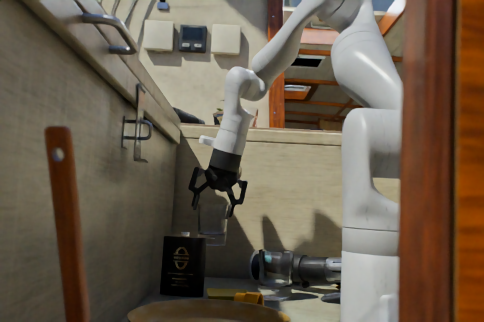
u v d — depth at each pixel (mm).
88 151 596
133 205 856
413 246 234
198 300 849
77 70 545
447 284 219
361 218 617
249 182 1365
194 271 1040
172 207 1339
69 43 492
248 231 1352
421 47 238
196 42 2047
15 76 402
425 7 235
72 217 339
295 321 860
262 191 1363
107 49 592
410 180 243
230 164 1175
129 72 705
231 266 1343
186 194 1360
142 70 791
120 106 735
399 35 2669
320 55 3023
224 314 836
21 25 408
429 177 225
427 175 225
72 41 486
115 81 640
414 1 252
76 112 548
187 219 1354
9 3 386
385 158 620
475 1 232
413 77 246
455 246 222
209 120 2038
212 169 1201
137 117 753
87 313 354
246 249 1348
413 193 238
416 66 243
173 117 1150
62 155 512
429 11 233
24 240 434
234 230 1352
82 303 351
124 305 833
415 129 239
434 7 232
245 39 2072
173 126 1157
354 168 626
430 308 219
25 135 425
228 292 1031
